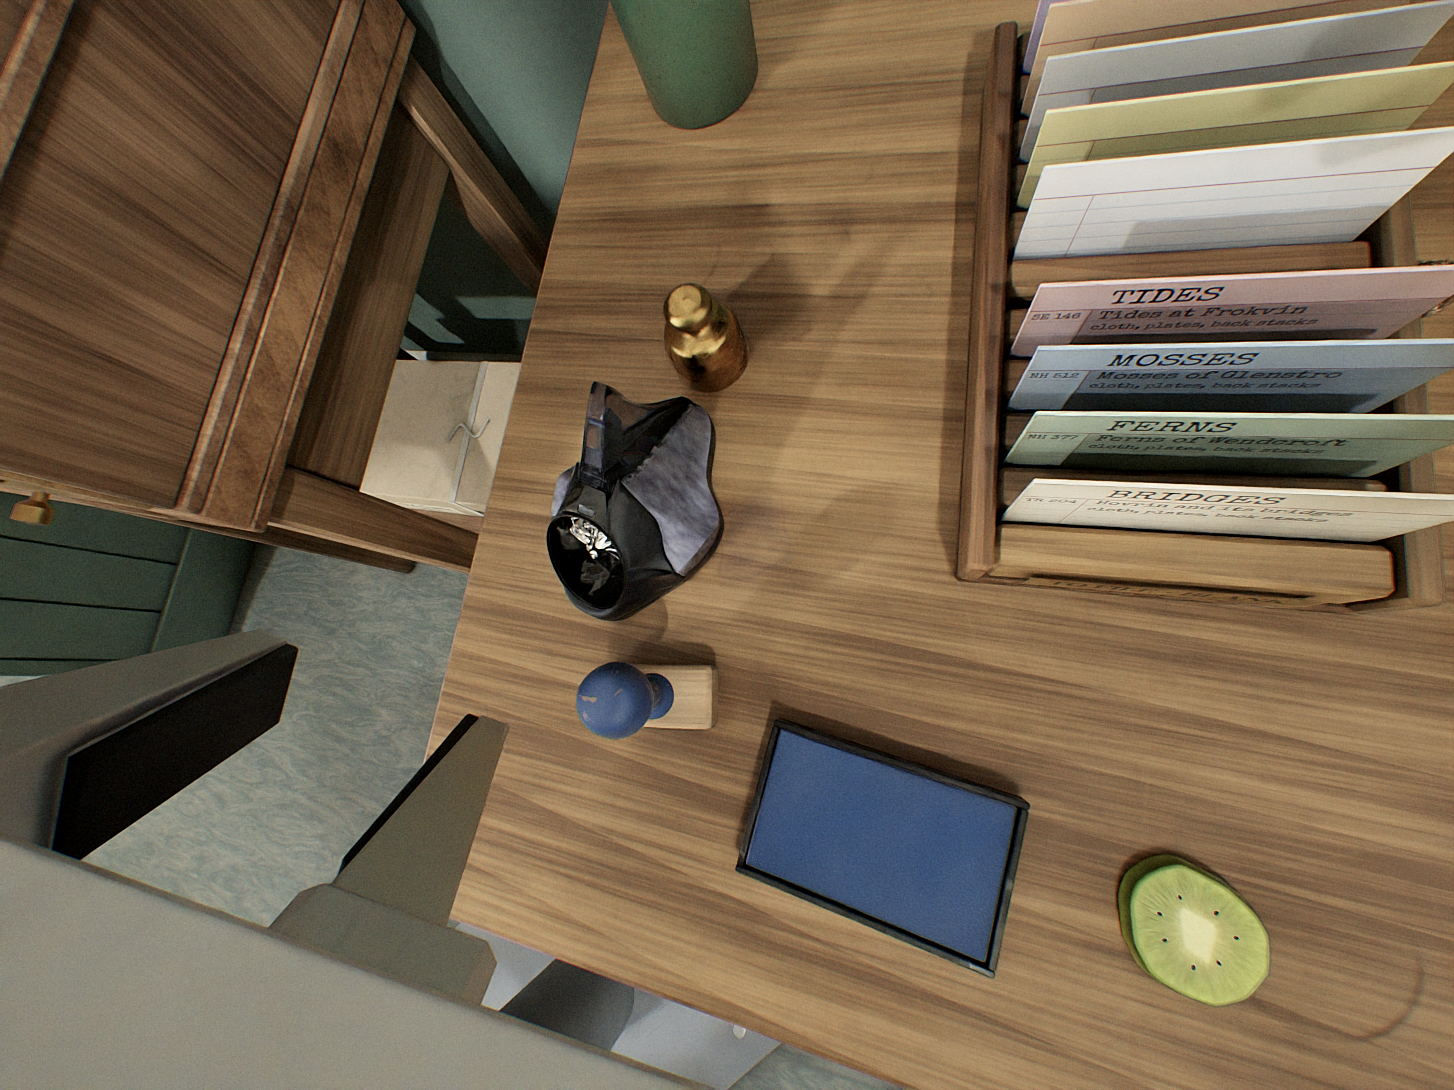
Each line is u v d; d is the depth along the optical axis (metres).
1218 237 0.247
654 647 0.316
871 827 0.261
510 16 0.506
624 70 0.404
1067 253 0.267
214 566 1.293
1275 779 0.237
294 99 0.418
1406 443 0.195
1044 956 0.245
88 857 1.321
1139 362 0.213
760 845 0.271
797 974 0.268
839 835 0.263
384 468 0.900
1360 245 0.234
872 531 0.298
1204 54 0.226
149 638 1.206
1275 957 0.226
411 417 0.906
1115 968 0.238
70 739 0.055
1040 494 0.215
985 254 0.271
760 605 0.306
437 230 0.822
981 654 0.274
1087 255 0.267
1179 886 0.231
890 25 0.354
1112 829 0.247
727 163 0.366
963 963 0.240
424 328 1.135
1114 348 0.207
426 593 1.222
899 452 0.302
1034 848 0.253
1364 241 0.239
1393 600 0.213
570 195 0.394
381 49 0.471
